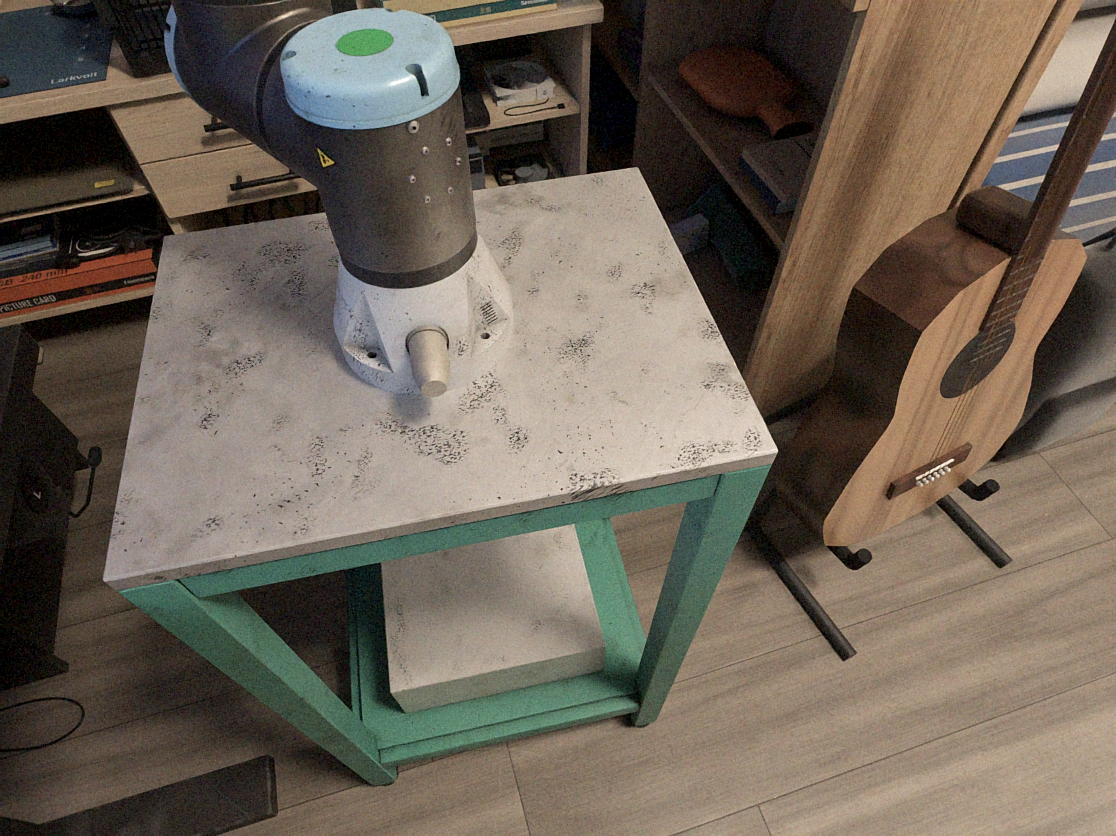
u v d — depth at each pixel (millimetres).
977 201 763
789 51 1290
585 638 868
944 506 1235
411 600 902
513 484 434
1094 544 1197
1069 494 1256
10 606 980
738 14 1301
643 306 524
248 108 394
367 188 367
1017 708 1042
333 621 1147
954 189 1006
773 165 1075
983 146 964
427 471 441
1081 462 1296
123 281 1392
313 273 554
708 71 1233
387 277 418
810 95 1264
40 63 1137
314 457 449
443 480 437
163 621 457
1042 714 1036
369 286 428
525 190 612
